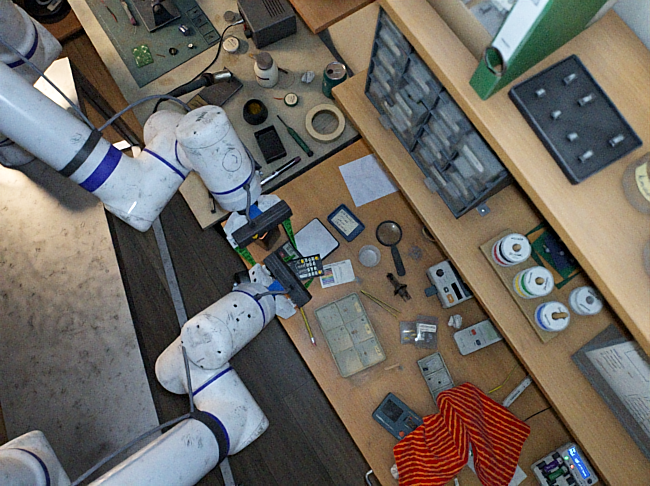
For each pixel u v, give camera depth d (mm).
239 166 878
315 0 972
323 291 1241
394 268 1252
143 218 905
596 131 507
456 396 1129
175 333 1968
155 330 1971
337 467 1848
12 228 1321
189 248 2046
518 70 502
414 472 1126
